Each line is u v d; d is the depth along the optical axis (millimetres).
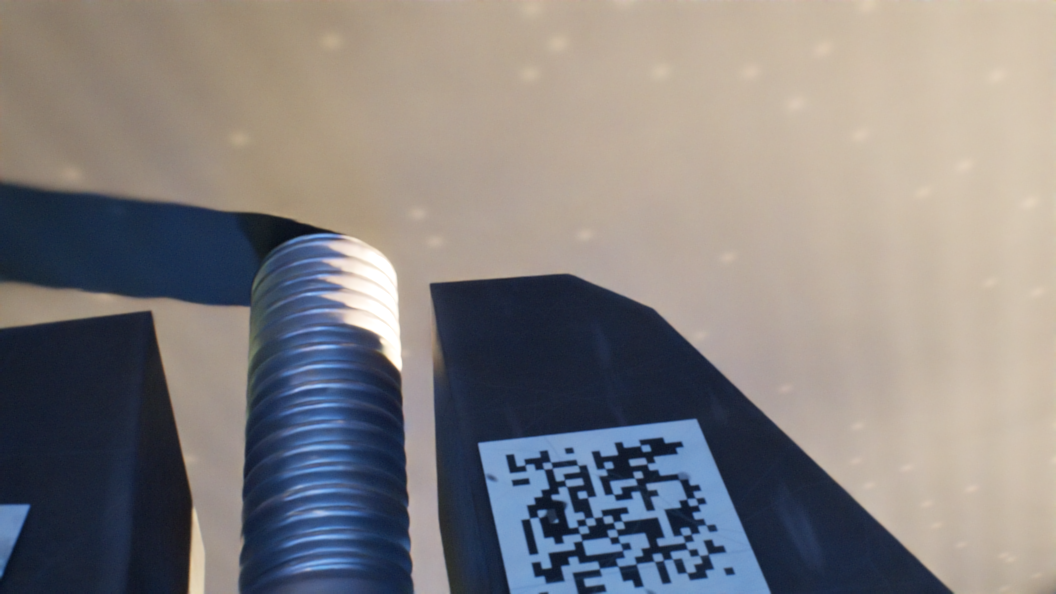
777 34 87
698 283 108
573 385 76
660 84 89
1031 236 108
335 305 91
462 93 88
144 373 76
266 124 88
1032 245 109
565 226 100
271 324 91
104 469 69
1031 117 97
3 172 88
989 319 117
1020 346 121
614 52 86
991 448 137
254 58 83
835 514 69
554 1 82
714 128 93
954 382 125
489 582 64
